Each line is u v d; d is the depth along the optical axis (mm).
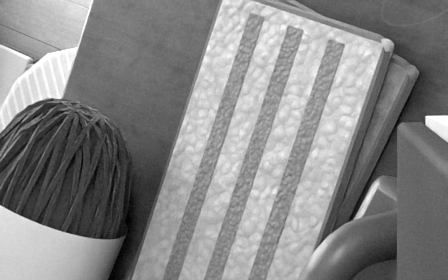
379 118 526
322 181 532
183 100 610
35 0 1970
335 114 532
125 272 622
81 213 576
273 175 550
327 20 542
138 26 637
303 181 539
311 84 543
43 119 578
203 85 584
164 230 589
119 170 590
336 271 448
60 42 1918
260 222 552
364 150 529
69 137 575
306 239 534
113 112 641
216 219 569
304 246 534
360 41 528
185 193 583
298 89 547
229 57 575
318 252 454
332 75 535
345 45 533
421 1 527
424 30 525
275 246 544
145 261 594
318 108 538
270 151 553
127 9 644
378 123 526
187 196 582
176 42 618
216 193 570
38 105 594
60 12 1927
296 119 546
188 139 586
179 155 588
